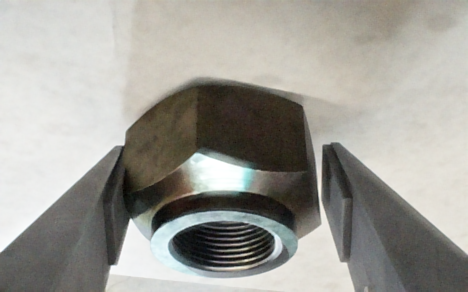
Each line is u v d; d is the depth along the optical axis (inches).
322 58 5.89
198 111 5.80
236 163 5.62
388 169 7.27
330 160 6.30
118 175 6.02
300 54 5.85
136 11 5.44
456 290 3.90
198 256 6.50
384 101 6.36
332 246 8.67
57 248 4.49
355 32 5.64
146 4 5.38
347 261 5.71
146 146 6.11
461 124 6.65
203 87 5.96
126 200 6.08
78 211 5.09
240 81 6.12
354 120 6.59
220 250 6.57
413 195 7.70
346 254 5.69
